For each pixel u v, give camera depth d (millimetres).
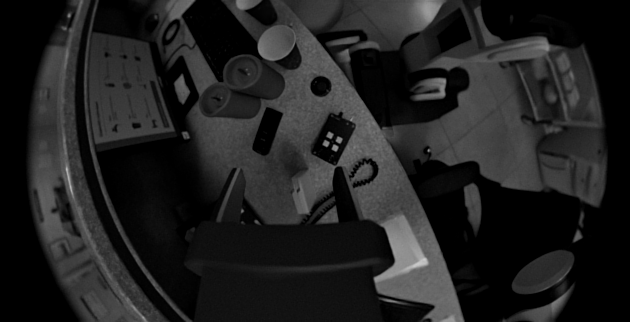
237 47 398
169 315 95
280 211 464
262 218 479
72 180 68
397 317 431
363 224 84
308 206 361
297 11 590
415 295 431
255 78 287
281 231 79
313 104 406
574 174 401
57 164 1076
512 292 73
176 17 447
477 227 1056
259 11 318
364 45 875
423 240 402
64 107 66
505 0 114
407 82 580
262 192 466
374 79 905
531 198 245
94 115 178
